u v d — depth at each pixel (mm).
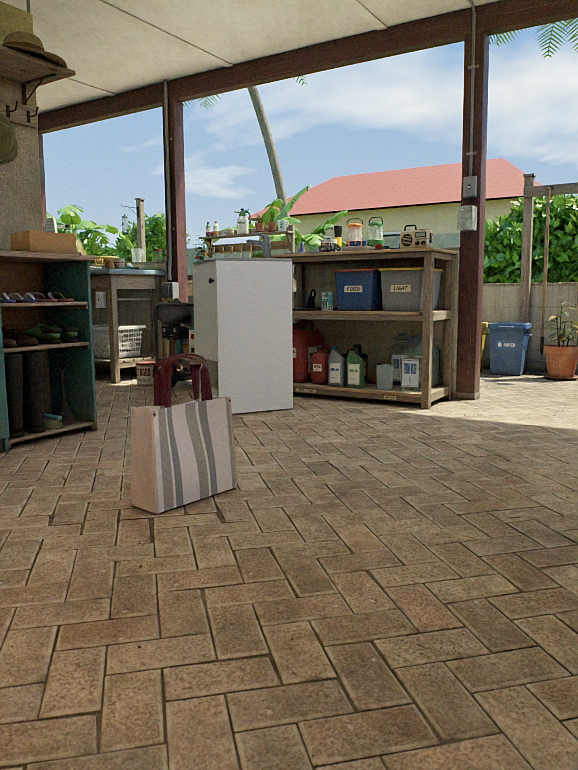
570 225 10240
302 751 918
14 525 1842
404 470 2393
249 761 897
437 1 3610
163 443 1942
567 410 3577
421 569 1527
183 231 5132
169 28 3957
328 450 2711
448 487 2192
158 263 5200
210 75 4719
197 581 1475
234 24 3910
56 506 2025
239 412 3557
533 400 3922
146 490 1946
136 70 4697
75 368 3160
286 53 4360
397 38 3935
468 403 3854
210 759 901
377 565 1557
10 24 2954
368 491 2141
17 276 3074
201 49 4299
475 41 3681
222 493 2133
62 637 1233
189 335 4381
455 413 3519
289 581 1485
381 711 1005
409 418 3396
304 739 947
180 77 4866
